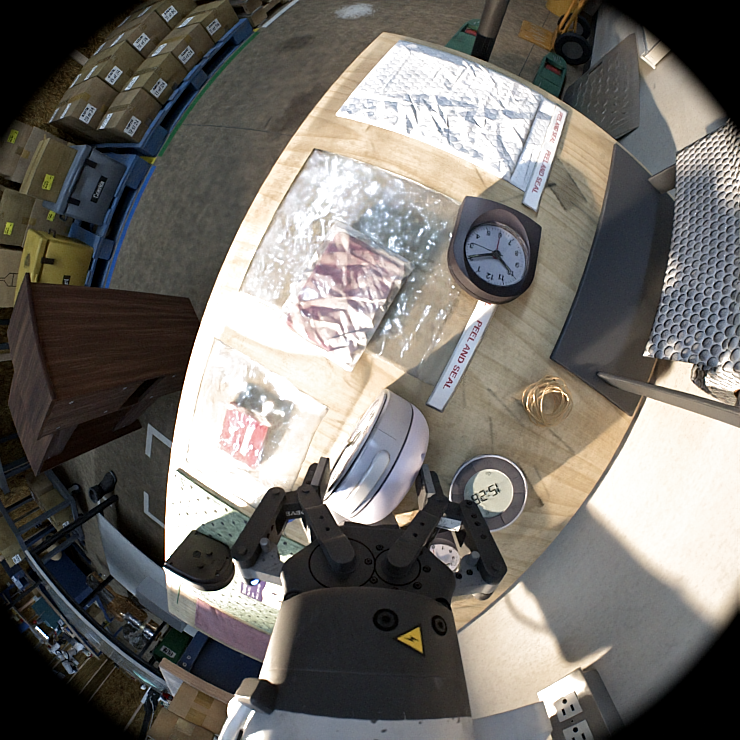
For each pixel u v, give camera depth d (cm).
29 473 112.3
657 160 27.5
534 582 30.1
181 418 31.1
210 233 104.6
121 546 119.0
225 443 29.5
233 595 36.2
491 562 10.2
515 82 20.3
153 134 86.1
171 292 110.3
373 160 24.6
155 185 101.5
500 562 10.2
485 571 9.8
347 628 5.6
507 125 21.9
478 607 33.2
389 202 25.4
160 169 99.8
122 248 108.5
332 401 29.0
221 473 31.8
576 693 9.5
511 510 21.6
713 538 9.4
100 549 161.3
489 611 33.9
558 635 19.6
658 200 20.3
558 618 21.7
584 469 28.3
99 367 52.5
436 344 27.4
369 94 22.5
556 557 29.4
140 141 83.8
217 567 28.2
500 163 23.1
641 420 26.5
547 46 68.0
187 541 30.6
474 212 21.8
